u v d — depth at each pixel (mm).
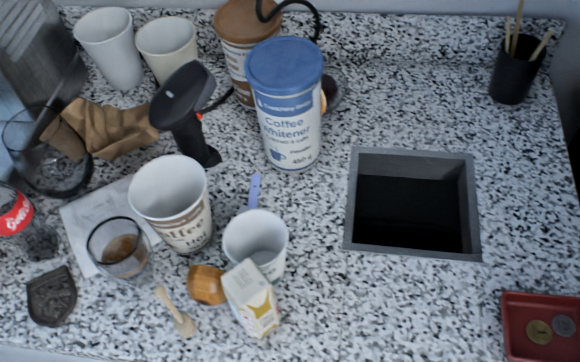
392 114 730
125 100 788
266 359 535
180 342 553
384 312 556
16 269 622
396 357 527
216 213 650
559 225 604
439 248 1020
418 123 716
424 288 569
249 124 739
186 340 554
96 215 636
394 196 1107
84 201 651
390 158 692
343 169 677
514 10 720
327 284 580
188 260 612
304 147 636
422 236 1002
